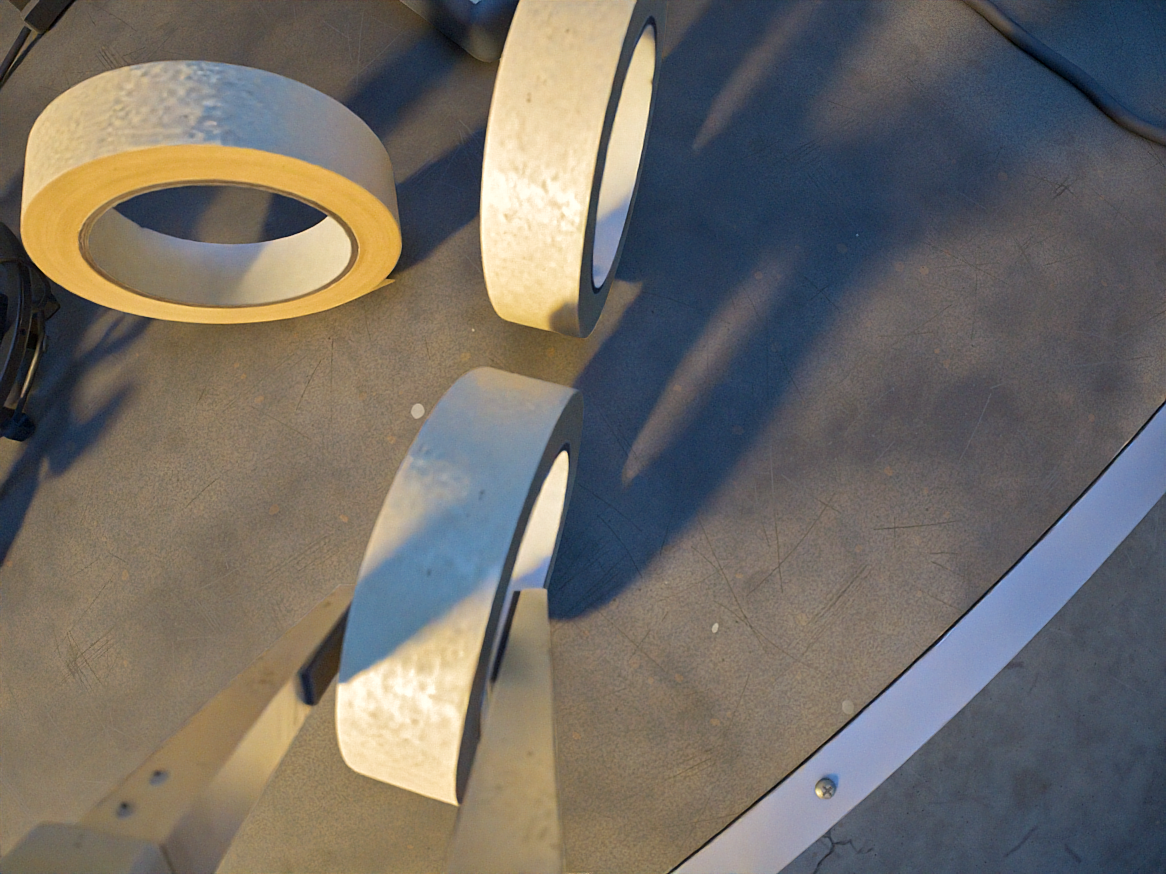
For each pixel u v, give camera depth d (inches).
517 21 5.03
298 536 8.70
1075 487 8.41
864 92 9.54
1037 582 8.20
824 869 39.35
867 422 8.68
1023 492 8.43
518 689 3.98
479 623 4.24
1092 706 40.28
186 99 5.23
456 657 4.23
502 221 5.61
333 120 6.25
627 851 7.86
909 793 39.96
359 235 7.39
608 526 8.57
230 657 8.44
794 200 9.26
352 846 7.97
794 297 9.01
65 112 5.14
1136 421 8.53
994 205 9.15
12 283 7.81
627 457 8.72
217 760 3.24
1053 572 8.21
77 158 5.01
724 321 8.99
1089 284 8.90
